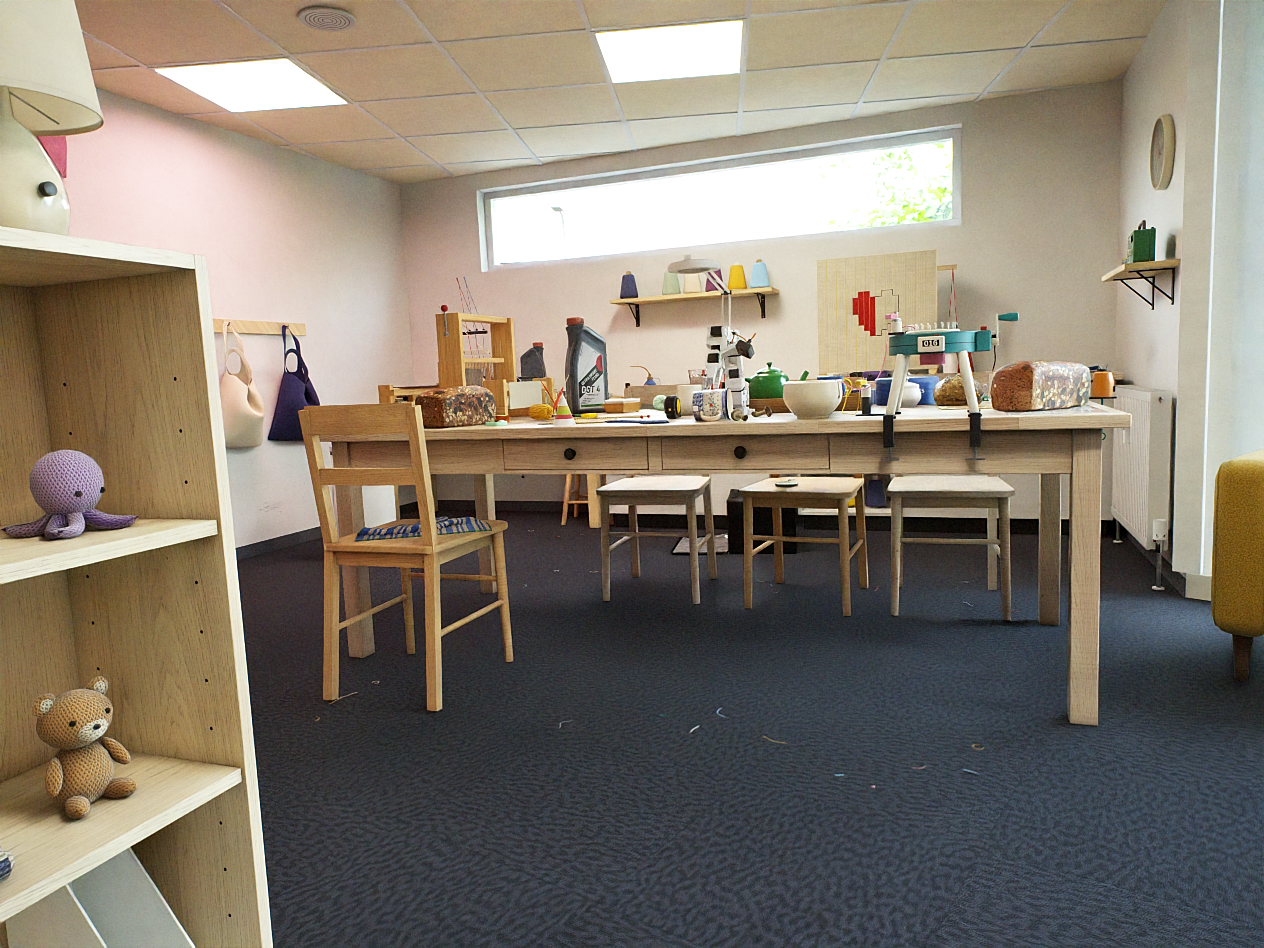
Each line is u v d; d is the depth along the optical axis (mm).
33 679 1127
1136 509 3443
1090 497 2005
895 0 3275
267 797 1884
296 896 1512
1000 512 2880
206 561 1075
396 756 2061
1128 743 1963
